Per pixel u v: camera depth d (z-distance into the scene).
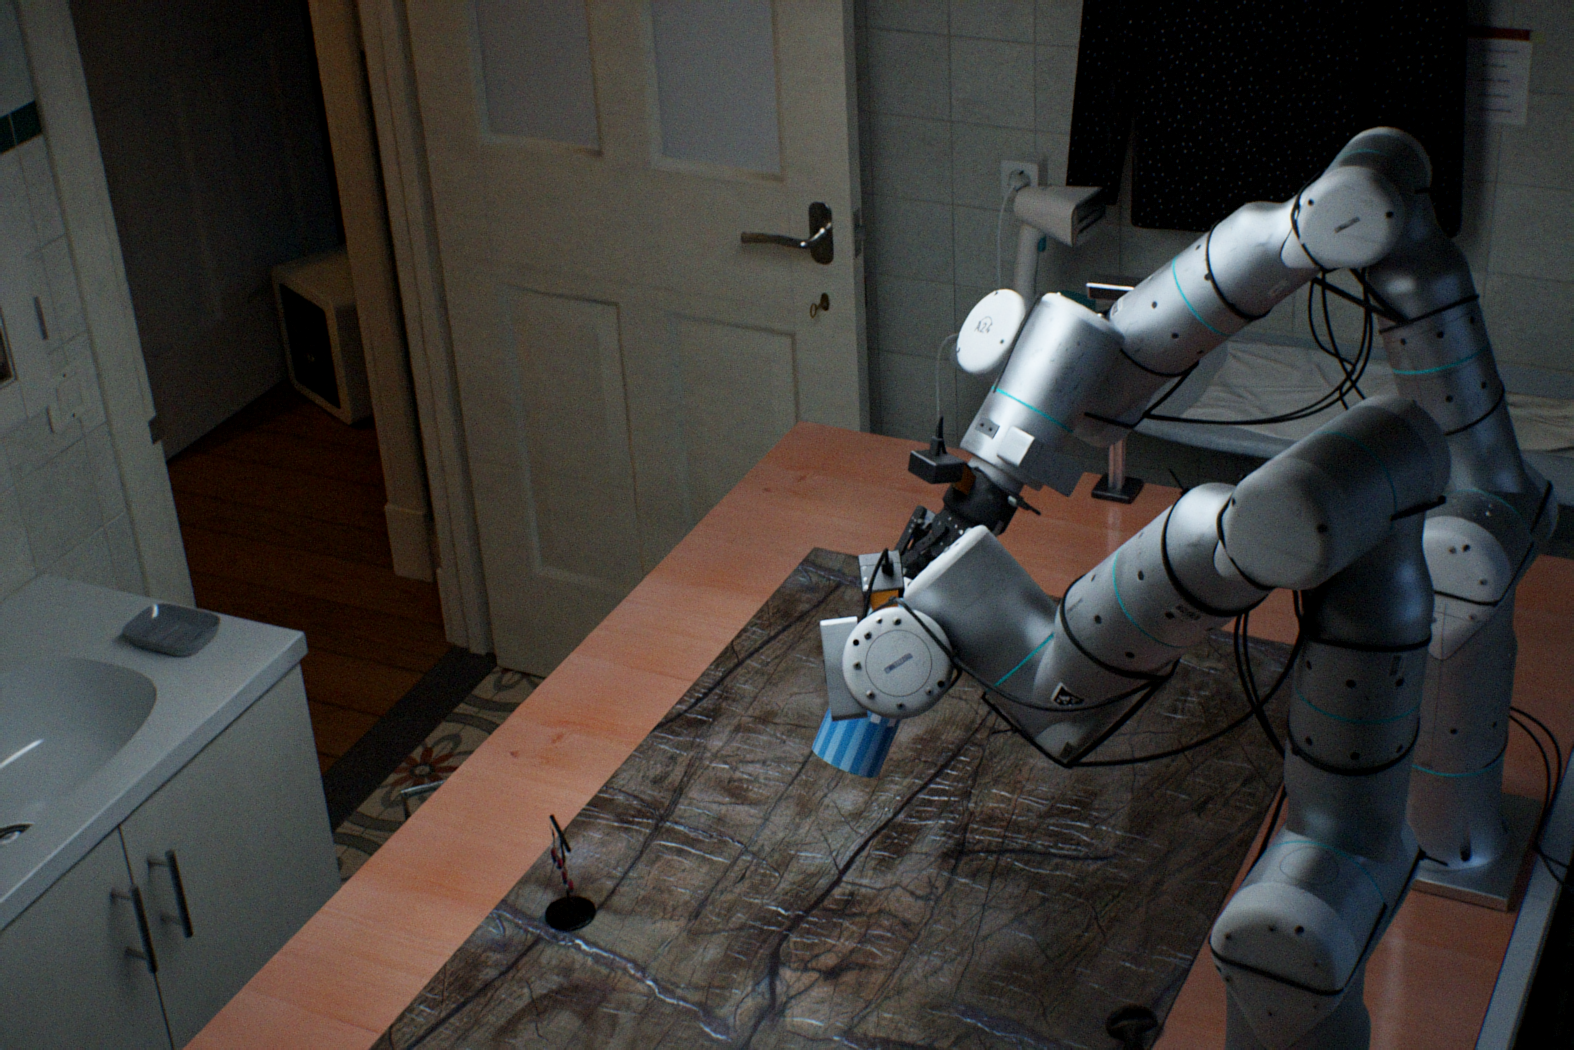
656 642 3.131
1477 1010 2.442
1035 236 3.688
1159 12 3.562
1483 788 2.580
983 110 3.918
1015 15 3.812
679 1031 2.473
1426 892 2.608
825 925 2.609
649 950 2.588
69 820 2.881
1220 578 1.858
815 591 3.216
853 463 3.531
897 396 4.266
